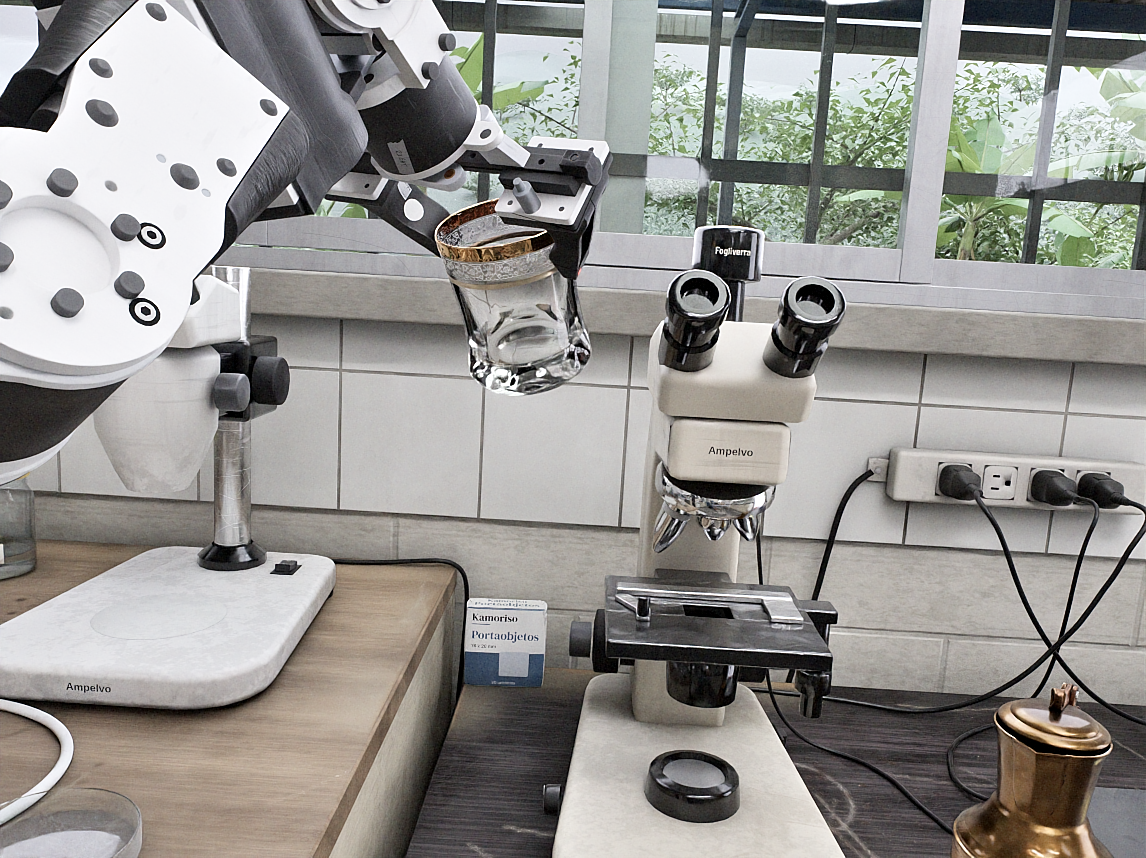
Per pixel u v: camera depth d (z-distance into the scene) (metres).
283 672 0.687
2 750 0.558
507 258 0.478
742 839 0.595
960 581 0.970
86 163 0.207
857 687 0.958
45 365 0.185
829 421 0.940
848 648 0.984
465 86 0.421
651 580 0.678
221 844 0.480
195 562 0.829
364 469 0.960
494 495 0.961
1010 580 0.968
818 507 0.954
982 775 0.792
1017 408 0.933
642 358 0.934
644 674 0.742
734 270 0.606
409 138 0.406
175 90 0.234
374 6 0.348
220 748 0.575
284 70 0.291
